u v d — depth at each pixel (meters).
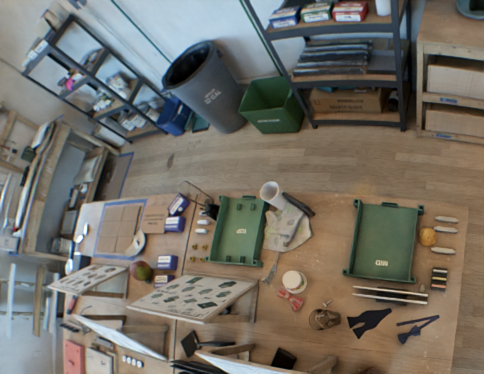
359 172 1.830
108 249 0.928
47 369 1.467
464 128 1.675
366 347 0.925
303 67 1.344
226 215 0.939
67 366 0.872
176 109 1.638
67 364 0.872
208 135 1.844
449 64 1.366
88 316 0.711
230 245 0.934
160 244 0.937
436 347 0.927
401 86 1.381
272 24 0.918
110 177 1.831
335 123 1.780
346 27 0.964
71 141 1.346
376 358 0.924
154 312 0.649
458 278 0.937
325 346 0.925
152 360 0.915
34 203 0.993
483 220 1.820
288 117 1.631
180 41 1.117
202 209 0.854
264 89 1.634
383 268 0.933
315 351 0.924
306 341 0.925
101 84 0.963
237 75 1.611
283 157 1.834
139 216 0.942
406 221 0.940
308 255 0.937
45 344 1.461
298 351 0.923
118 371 0.909
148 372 0.913
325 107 1.675
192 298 0.753
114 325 0.920
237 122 1.765
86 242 0.936
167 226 0.900
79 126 1.419
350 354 0.924
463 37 1.007
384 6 0.889
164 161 1.835
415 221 0.899
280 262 0.936
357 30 0.985
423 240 0.913
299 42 1.375
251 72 1.605
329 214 0.944
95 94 1.255
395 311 0.931
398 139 1.842
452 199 1.824
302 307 0.930
